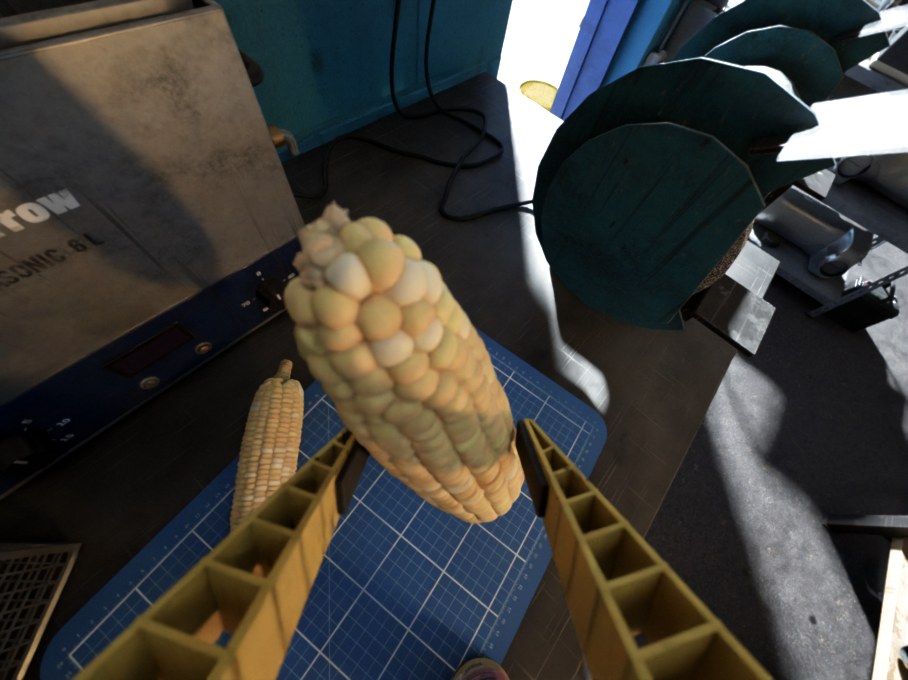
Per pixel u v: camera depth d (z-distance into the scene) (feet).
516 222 1.645
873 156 4.428
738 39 1.140
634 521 1.108
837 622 3.779
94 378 0.821
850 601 3.899
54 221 0.581
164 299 0.829
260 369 1.146
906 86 3.818
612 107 0.798
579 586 0.198
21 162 0.508
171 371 0.988
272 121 1.530
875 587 4.012
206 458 1.005
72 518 0.896
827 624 3.755
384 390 0.187
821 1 1.029
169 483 0.964
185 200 0.716
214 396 1.086
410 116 1.858
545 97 6.696
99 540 0.884
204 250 0.823
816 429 4.883
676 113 0.724
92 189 0.591
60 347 0.721
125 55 0.516
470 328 0.235
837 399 5.185
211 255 0.846
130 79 0.537
